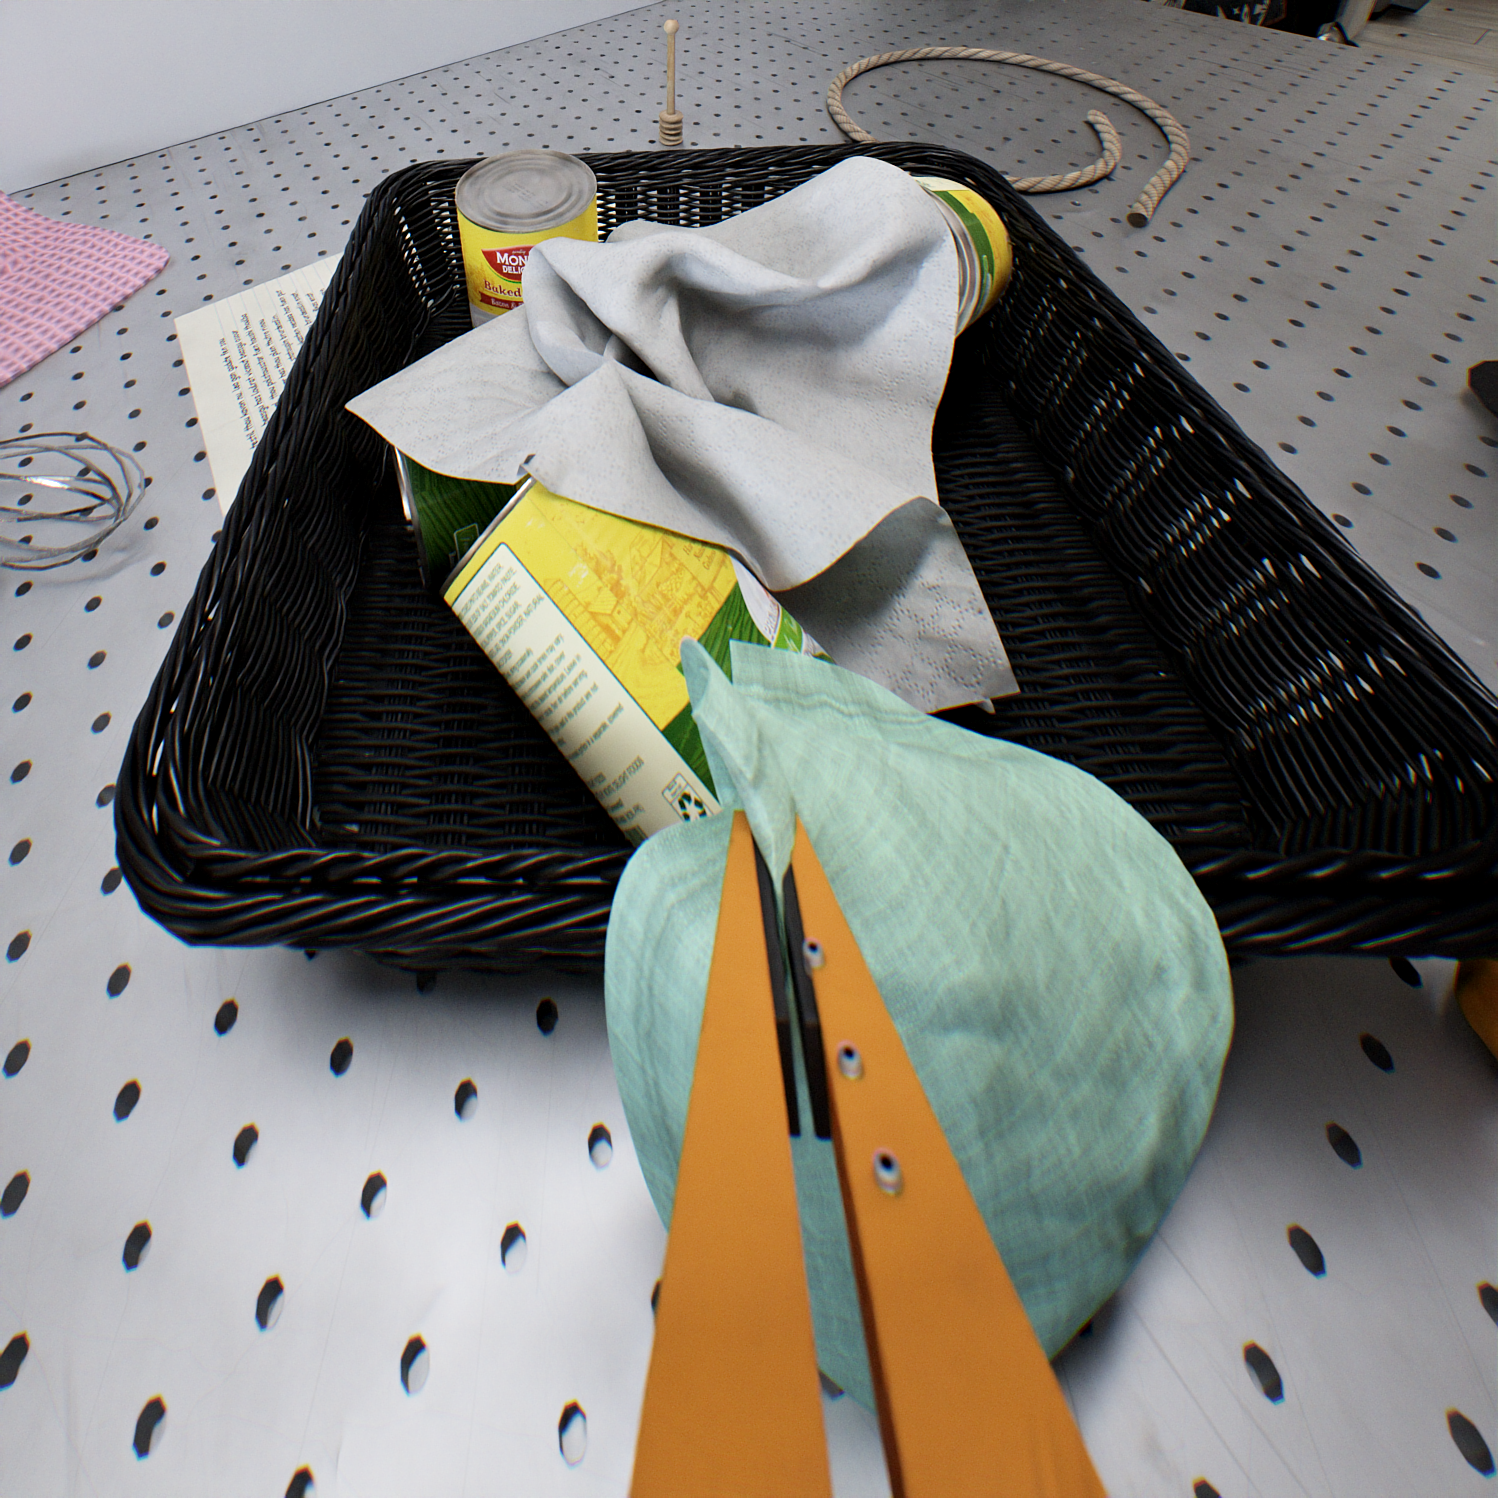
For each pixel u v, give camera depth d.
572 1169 0.186
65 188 0.624
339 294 0.359
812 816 0.128
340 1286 0.173
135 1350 0.168
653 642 0.208
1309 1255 0.173
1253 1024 0.200
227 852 0.175
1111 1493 0.149
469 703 0.268
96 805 0.255
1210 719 0.252
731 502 0.252
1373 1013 0.200
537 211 0.373
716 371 0.325
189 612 0.224
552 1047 0.203
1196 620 0.264
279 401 0.295
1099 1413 0.156
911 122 0.642
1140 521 0.288
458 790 0.246
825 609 0.256
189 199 0.598
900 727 0.208
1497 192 0.511
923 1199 0.074
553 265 0.328
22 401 0.422
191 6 0.650
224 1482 0.155
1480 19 2.491
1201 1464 0.151
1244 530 0.244
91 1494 0.154
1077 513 0.319
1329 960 0.209
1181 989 0.147
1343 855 0.164
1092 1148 0.134
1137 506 0.287
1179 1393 0.157
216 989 0.216
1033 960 0.137
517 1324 0.168
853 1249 0.078
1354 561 0.219
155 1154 0.191
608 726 0.203
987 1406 0.061
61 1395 0.164
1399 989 0.204
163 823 0.182
